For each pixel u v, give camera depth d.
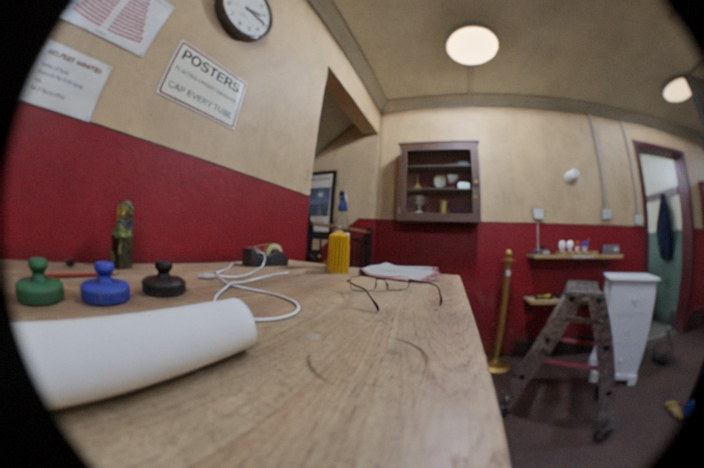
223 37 0.504
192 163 0.513
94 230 0.260
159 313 0.094
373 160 2.092
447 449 0.069
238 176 0.683
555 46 0.954
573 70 1.092
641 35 0.436
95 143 0.241
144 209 0.386
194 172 0.523
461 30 1.042
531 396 0.960
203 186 0.557
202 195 0.556
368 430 0.085
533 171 1.635
